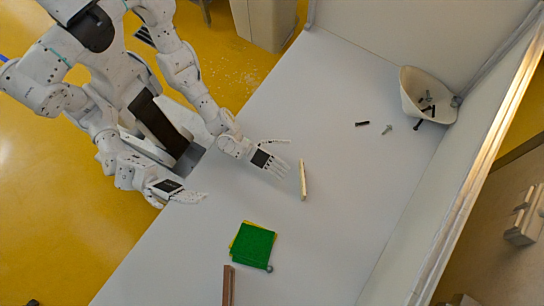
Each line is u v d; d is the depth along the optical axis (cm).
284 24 241.2
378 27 156.7
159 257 136.7
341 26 169.3
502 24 123.7
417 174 148.6
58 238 213.1
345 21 165.1
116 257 208.7
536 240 89.7
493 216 121.9
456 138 127.4
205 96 134.4
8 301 200.1
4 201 222.0
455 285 119.2
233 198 145.3
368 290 122.2
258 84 252.8
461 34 136.0
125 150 116.3
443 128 156.5
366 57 171.0
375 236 139.1
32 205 220.9
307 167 150.1
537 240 90.0
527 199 94.8
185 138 178.0
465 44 138.6
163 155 172.5
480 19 126.8
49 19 276.6
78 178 227.3
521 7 115.4
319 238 139.0
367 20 157.0
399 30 151.5
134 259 136.5
